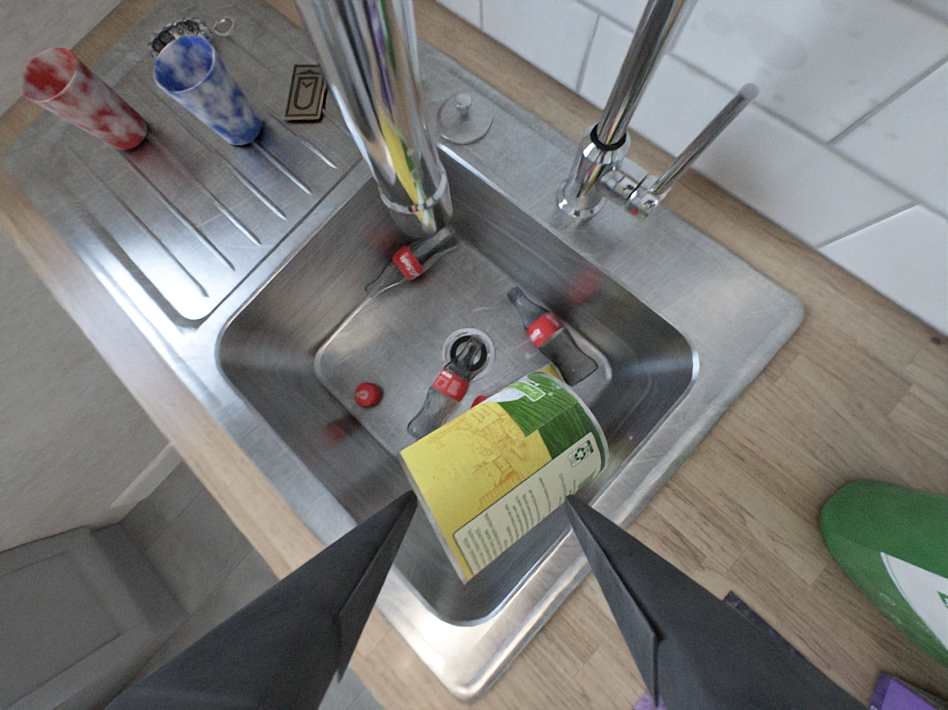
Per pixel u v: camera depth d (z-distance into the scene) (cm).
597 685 27.0
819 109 22.8
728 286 30.7
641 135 34.1
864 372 28.6
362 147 8.3
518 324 49.6
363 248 44.0
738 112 18.0
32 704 77.8
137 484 118.6
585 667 27.3
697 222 32.2
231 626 7.6
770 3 20.7
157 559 124.2
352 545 11.2
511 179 34.7
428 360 50.1
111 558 116.5
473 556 14.1
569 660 27.5
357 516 31.9
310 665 6.9
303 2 5.4
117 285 37.5
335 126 38.7
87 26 44.5
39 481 87.9
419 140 8.4
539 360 48.4
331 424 42.8
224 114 35.1
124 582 113.8
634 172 26.4
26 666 81.9
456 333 50.2
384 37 5.9
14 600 89.0
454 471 14.8
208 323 35.6
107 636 96.5
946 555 19.4
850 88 21.0
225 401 34.0
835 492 27.4
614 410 39.5
